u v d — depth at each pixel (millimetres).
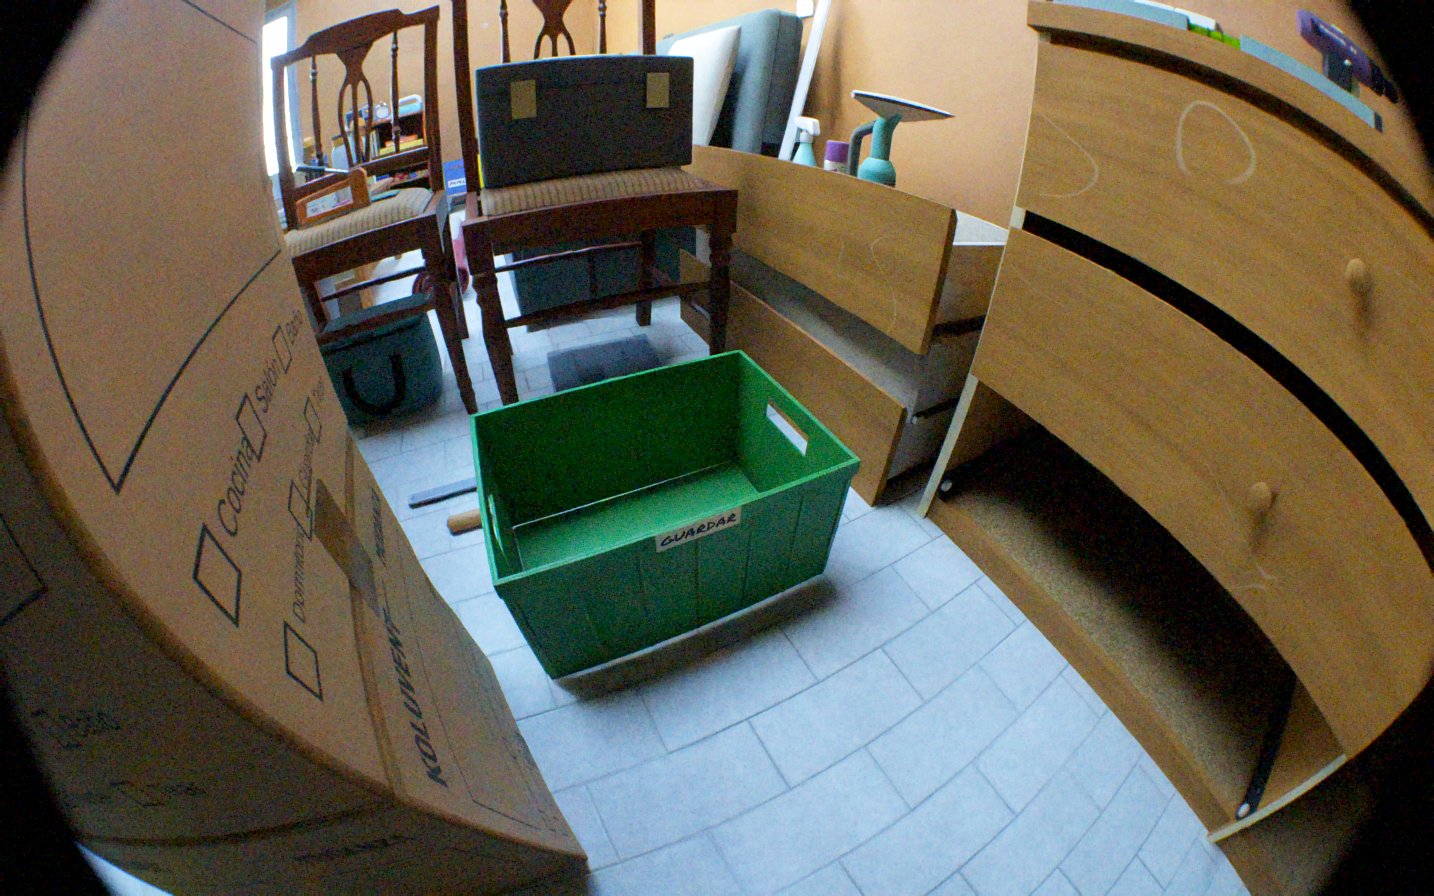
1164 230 283
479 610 583
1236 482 262
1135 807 309
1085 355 410
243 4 75
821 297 812
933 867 327
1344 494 136
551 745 448
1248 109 144
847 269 673
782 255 807
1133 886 216
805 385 855
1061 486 740
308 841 96
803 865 348
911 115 785
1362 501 113
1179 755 312
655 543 440
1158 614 498
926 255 535
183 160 71
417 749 163
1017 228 443
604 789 413
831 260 698
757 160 782
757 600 609
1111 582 562
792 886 329
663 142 713
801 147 1057
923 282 553
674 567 481
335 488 217
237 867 71
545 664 482
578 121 631
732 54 1084
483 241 598
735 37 1050
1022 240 441
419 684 223
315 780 86
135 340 54
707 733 476
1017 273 462
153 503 55
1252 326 223
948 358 661
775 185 761
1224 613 464
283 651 97
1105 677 449
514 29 2542
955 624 585
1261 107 137
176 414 74
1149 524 645
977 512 694
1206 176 220
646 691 515
